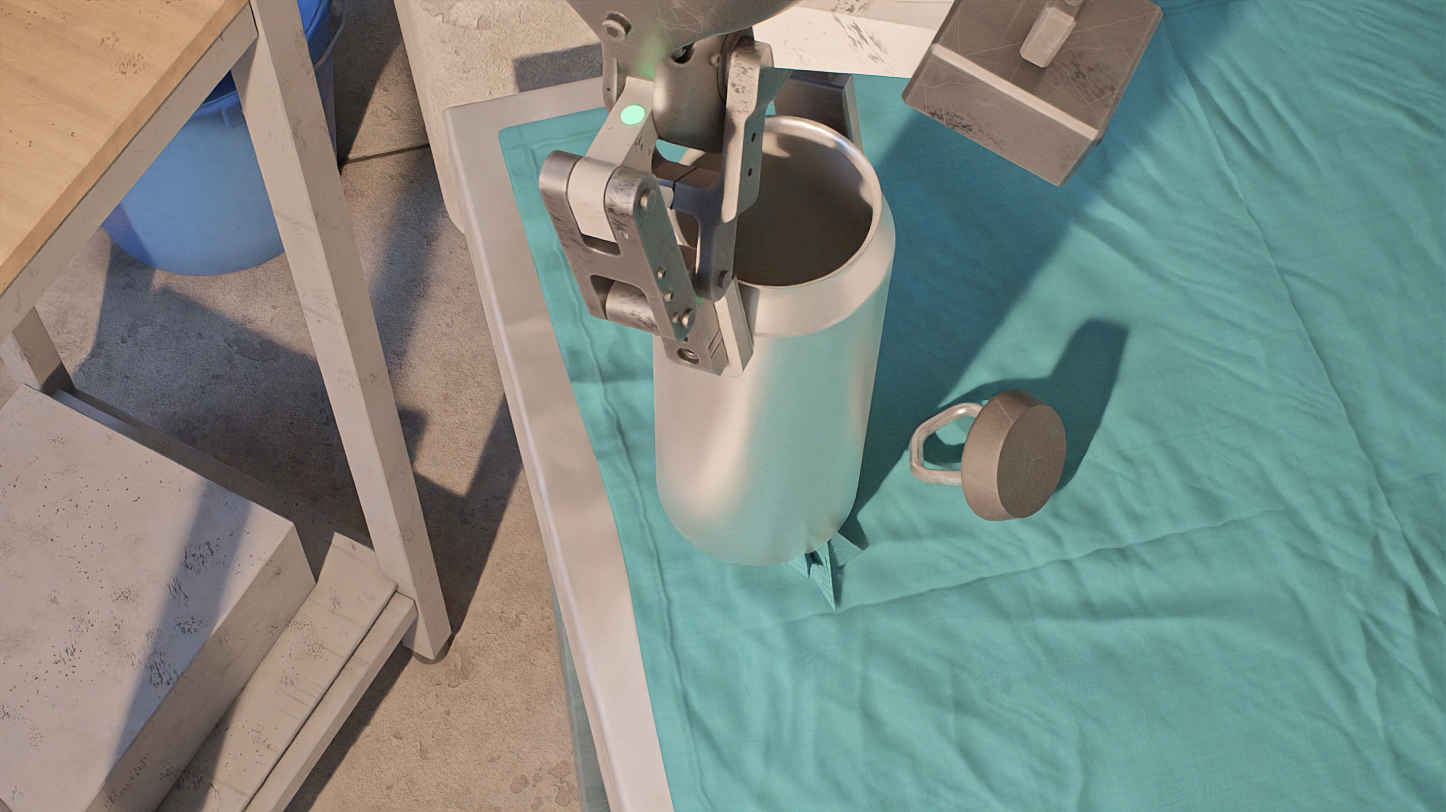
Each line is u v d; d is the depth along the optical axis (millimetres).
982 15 470
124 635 1393
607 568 710
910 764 676
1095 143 468
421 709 1639
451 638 1666
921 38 474
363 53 1930
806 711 685
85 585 1410
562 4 832
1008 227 770
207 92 958
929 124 792
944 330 750
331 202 1117
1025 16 473
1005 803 670
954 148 786
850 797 671
